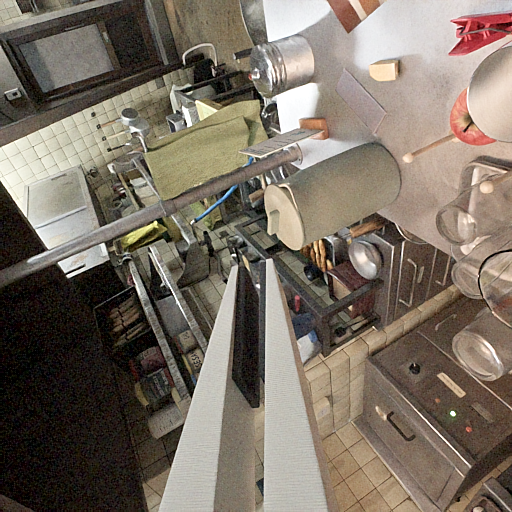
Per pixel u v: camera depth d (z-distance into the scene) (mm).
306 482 51
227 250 2148
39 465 1332
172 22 4040
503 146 414
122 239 1913
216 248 2185
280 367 66
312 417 68
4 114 3947
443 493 1351
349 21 434
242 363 73
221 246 2191
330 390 1522
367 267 1389
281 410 60
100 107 3036
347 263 1504
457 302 1606
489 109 301
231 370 72
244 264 1784
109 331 1573
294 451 54
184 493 54
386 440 1595
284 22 680
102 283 1742
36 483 1284
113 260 1878
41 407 1531
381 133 584
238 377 70
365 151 583
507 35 359
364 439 1737
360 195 561
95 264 1684
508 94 313
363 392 1645
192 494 54
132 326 1464
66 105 2819
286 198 536
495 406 1233
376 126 576
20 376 1691
